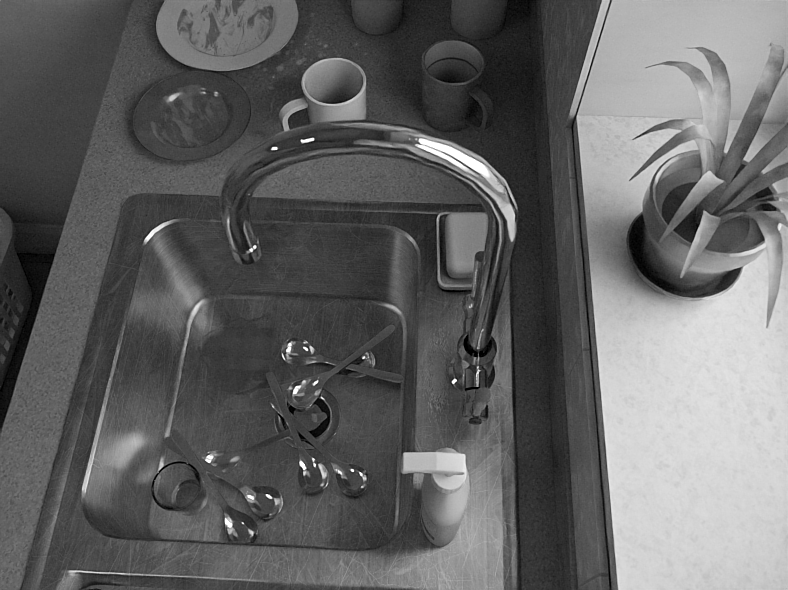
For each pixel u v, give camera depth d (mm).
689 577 589
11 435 823
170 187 980
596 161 782
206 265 1042
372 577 748
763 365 673
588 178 772
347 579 748
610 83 769
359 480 972
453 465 608
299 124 1029
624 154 786
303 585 746
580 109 806
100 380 851
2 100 1494
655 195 667
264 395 1030
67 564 757
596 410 679
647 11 687
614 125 805
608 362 675
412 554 758
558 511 765
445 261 916
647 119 809
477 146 1008
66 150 1628
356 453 993
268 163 506
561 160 847
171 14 1110
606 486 631
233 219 568
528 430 821
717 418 650
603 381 667
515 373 853
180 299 1056
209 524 952
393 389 1035
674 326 692
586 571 657
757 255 626
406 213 955
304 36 1108
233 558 758
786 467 629
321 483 969
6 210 1853
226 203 552
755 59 732
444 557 757
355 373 1044
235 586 748
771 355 677
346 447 997
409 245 950
